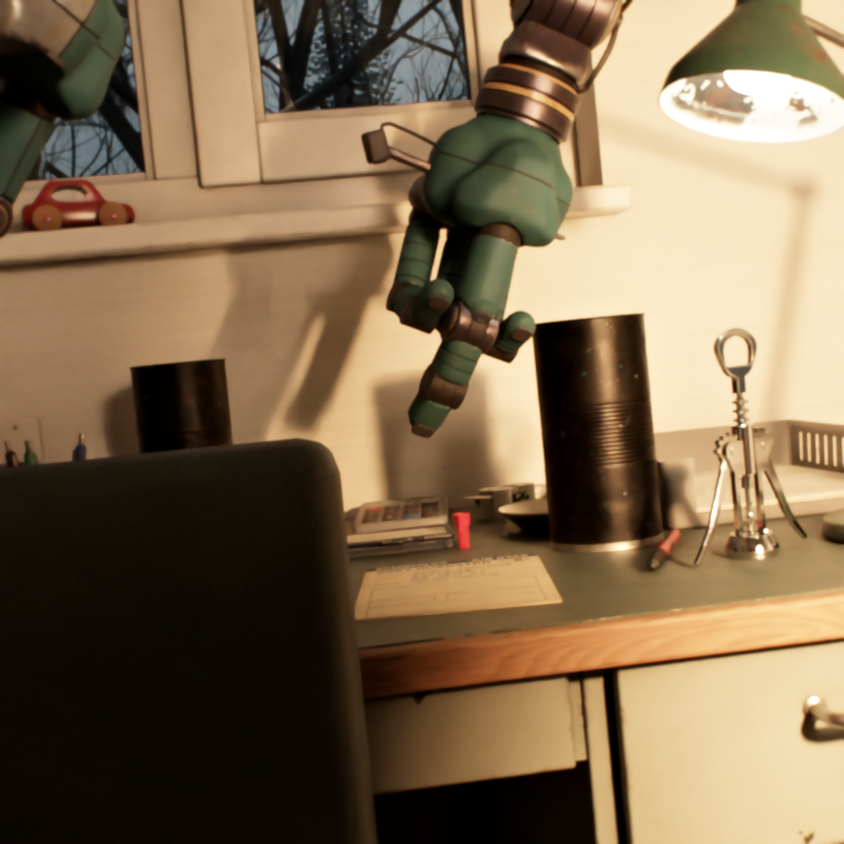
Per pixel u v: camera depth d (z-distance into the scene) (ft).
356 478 4.799
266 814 2.241
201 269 4.698
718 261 4.932
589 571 3.165
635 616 2.619
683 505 3.693
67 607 2.190
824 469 4.531
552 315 4.863
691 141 4.899
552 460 3.513
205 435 4.222
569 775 2.925
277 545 2.222
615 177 4.870
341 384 4.777
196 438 4.205
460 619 2.735
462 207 3.206
